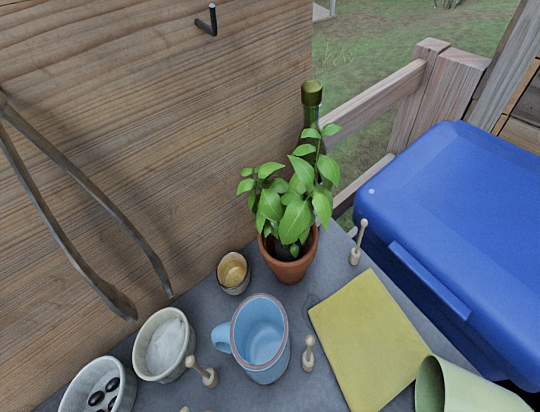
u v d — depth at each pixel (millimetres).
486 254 468
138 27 220
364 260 467
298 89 380
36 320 297
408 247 523
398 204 566
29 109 202
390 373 343
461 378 277
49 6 181
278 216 335
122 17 210
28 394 344
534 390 415
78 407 346
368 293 413
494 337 425
